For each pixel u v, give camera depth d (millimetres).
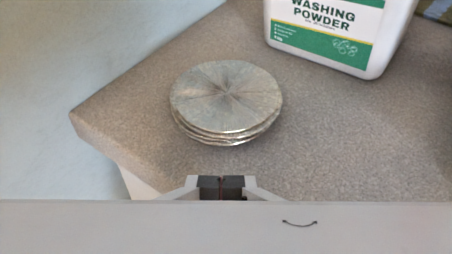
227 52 451
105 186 492
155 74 426
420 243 102
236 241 101
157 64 438
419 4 505
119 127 374
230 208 120
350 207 122
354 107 387
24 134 360
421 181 327
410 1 342
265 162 343
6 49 311
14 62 321
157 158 348
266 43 461
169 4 442
